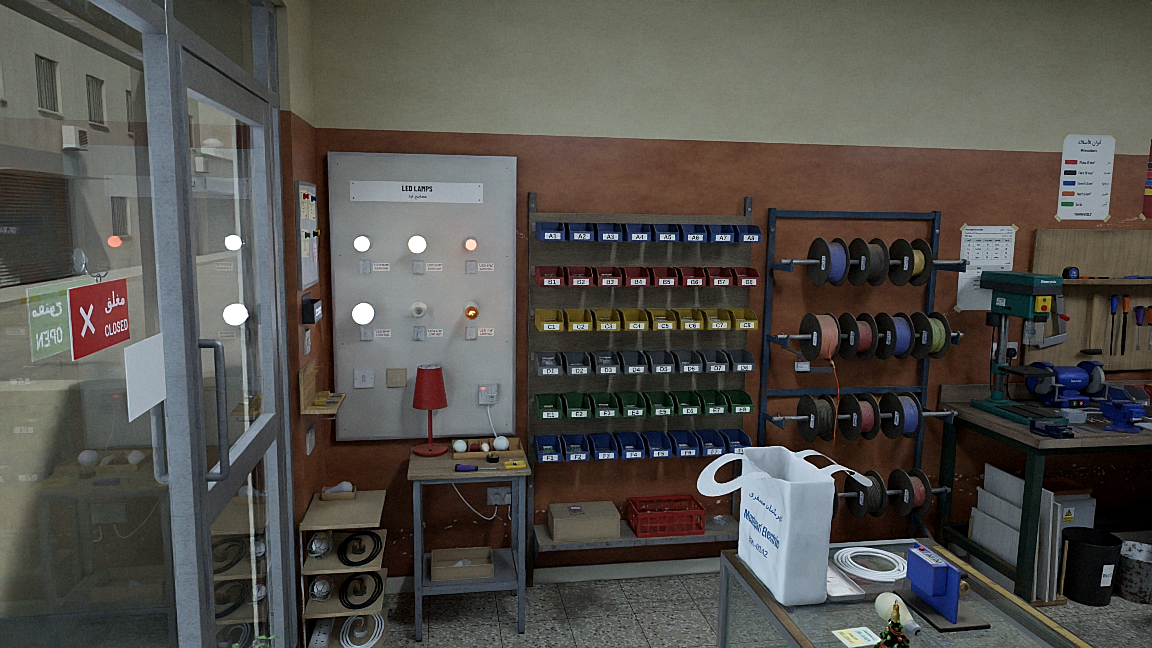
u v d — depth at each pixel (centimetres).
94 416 332.5
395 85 334.5
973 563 393.4
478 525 368.2
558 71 345.2
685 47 353.3
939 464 405.9
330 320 343.6
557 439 357.9
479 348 352.1
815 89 366.4
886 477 401.6
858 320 367.6
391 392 348.1
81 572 340.6
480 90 340.7
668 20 350.3
